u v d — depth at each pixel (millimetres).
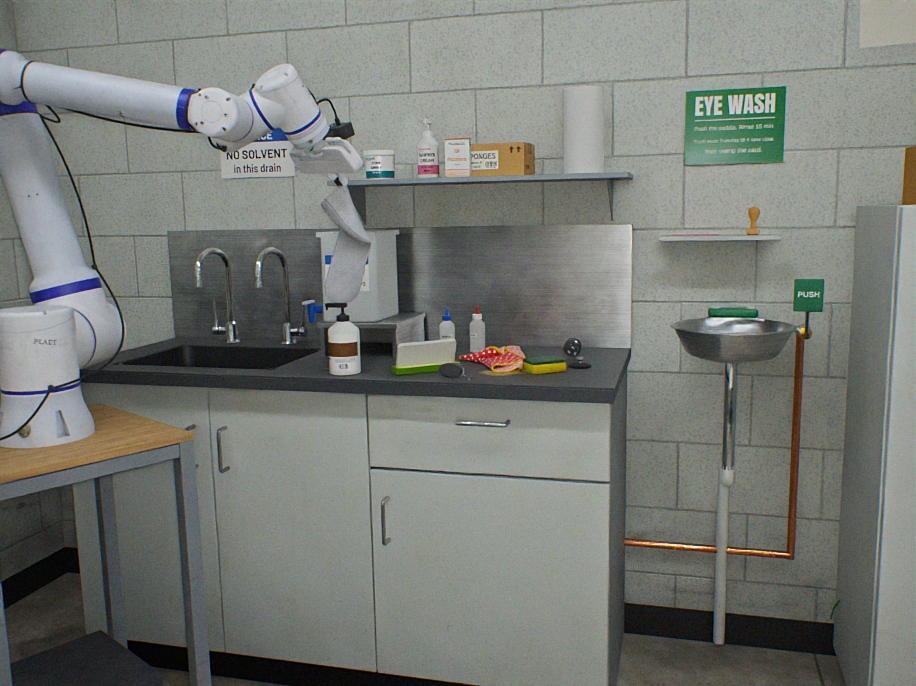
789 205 2298
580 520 1994
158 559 2326
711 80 2299
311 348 2569
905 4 2152
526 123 2446
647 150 2371
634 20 2326
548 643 2064
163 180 2780
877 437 1949
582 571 2013
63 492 3086
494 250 2515
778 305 2345
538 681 2087
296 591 2227
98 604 2405
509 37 2421
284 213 2687
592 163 2276
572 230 2446
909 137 2197
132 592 2367
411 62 2505
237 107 1735
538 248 2480
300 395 2134
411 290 2602
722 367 2410
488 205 2513
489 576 2077
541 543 2028
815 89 2237
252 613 2274
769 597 2478
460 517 2073
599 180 2408
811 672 2368
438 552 2103
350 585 2182
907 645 1922
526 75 2425
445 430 2047
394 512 2117
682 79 2318
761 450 2418
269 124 1887
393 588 2151
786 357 2361
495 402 2003
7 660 1622
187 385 2169
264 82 1854
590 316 2471
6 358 1764
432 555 2108
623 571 2516
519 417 1993
